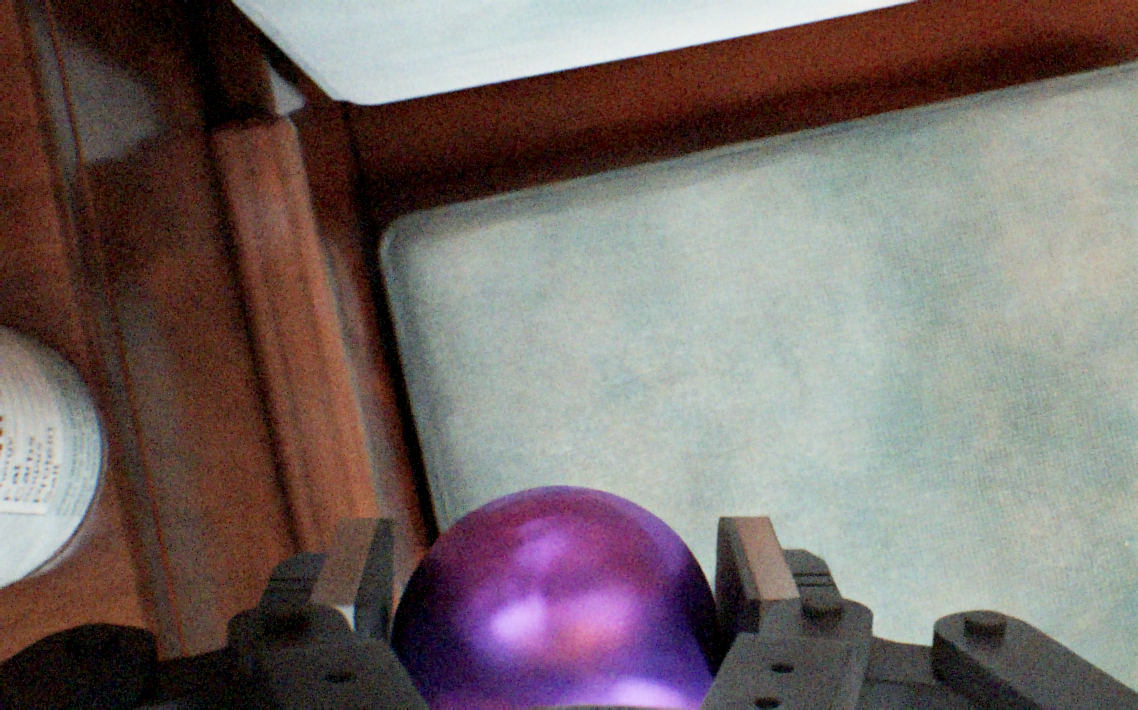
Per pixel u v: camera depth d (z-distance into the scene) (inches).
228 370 24.59
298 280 26.94
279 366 26.72
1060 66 42.92
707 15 31.69
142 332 20.14
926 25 42.48
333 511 26.58
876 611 36.70
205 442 22.07
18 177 18.20
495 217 36.34
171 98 25.06
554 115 40.68
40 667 6.97
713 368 36.63
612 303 36.40
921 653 8.23
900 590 36.83
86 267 18.39
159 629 18.01
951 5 42.65
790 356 36.87
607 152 40.78
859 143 37.83
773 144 37.75
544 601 8.54
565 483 35.77
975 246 37.87
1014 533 37.35
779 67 41.73
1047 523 37.47
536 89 40.69
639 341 36.40
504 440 35.71
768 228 37.20
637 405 36.25
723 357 36.68
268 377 26.71
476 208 36.53
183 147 25.10
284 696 6.37
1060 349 37.90
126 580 17.88
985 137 38.26
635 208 36.77
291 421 26.65
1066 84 39.06
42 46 18.69
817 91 41.81
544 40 30.84
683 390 36.48
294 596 8.46
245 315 26.85
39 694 6.73
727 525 9.45
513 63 32.78
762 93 41.58
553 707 4.48
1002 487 37.45
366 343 33.09
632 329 36.40
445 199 40.01
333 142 35.52
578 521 8.88
